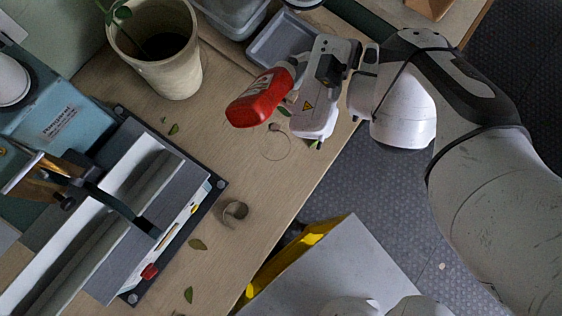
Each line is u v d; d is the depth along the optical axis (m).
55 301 0.641
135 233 0.701
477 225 0.299
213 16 0.882
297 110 0.678
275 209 0.894
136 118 0.905
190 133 0.918
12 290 0.626
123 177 0.697
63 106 0.570
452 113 0.370
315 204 1.710
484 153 0.333
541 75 1.979
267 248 0.872
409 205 1.750
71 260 0.673
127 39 0.795
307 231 1.542
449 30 0.938
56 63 0.855
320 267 0.898
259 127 0.938
